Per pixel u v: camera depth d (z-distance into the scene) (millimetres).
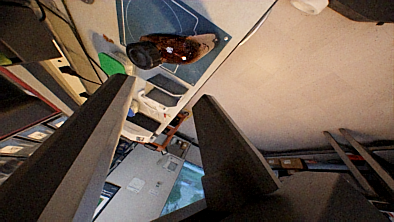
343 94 986
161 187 2260
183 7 217
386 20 534
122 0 241
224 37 235
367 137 1253
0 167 427
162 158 2607
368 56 754
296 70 957
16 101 75
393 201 750
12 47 116
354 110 1065
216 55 270
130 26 281
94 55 417
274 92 1186
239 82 1227
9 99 74
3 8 97
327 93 1023
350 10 553
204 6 207
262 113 1481
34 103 81
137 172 2231
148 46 100
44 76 456
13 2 102
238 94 1361
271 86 1144
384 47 700
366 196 840
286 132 1625
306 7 648
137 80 453
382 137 1193
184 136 3142
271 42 862
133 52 100
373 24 646
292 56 889
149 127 681
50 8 314
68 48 434
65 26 352
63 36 390
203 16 220
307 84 1018
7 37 109
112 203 1829
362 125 1159
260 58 974
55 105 370
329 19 683
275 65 979
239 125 1866
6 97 75
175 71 349
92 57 430
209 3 202
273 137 1824
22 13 107
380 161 1338
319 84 985
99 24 308
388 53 714
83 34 354
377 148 1147
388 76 800
